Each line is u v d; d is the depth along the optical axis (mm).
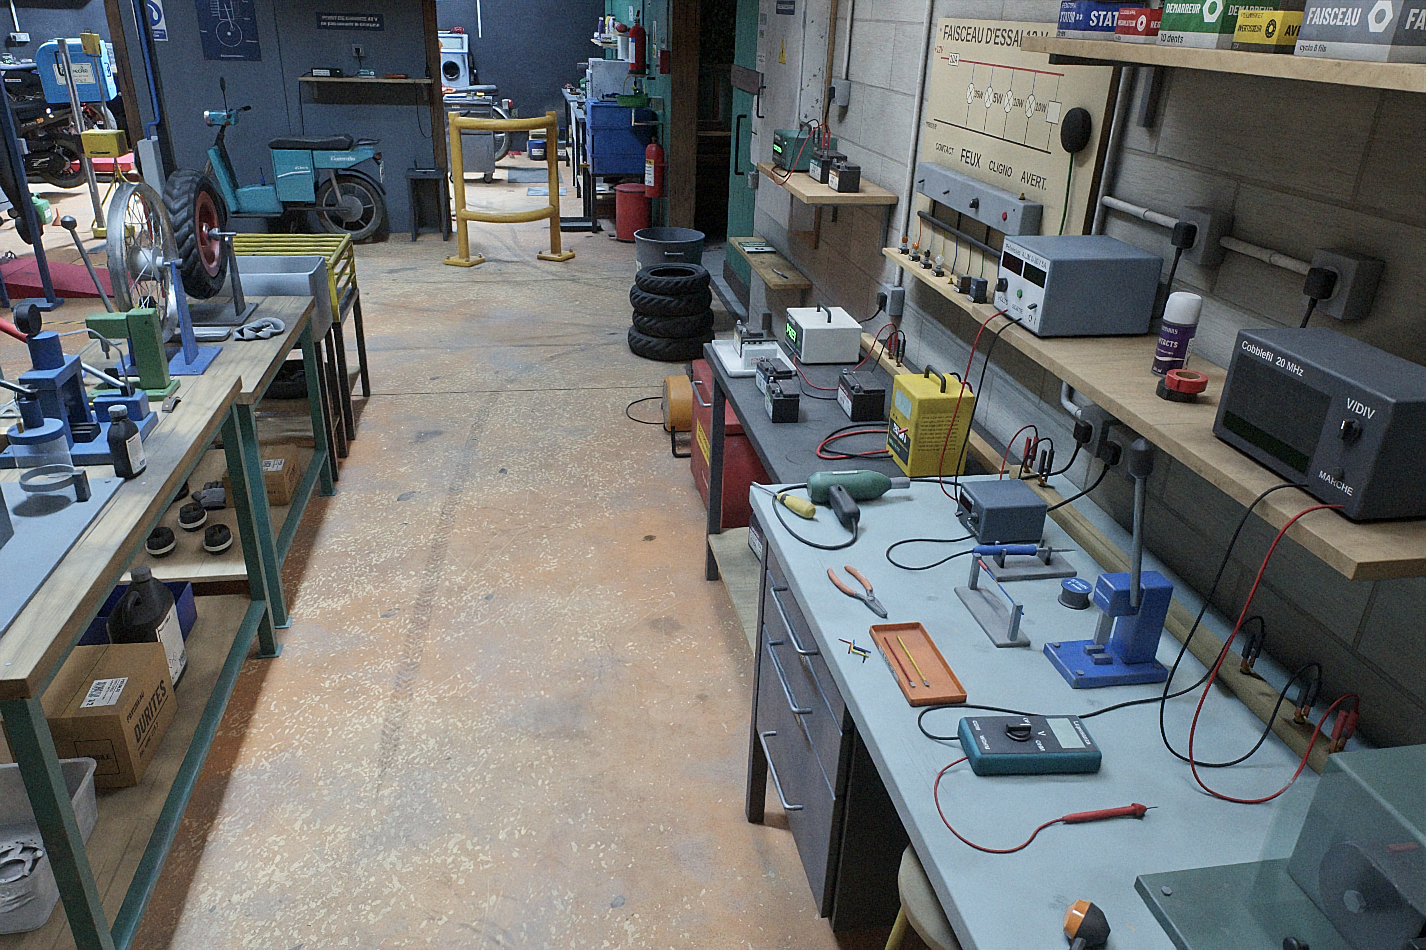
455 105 10544
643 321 5700
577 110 9611
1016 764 1370
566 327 6269
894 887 1859
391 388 5208
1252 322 1678
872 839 1798
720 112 9469
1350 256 1431
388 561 3625
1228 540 1759
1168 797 1352
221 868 2340
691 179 8034
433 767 2667
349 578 3512
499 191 10556
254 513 2925
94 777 2266
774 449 2496
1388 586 1434
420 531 3834
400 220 8557
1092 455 2088
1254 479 1330
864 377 2733
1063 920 1137
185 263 3248
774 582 2153
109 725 2214
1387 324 1416
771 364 2836
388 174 8388
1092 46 1643
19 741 1605
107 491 2089
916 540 1980
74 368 2246
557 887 2320
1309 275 1460
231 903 2251
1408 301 1381
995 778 1375
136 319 2514
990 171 2537
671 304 5602
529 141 12663
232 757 2678
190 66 7819
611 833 2476
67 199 9450
